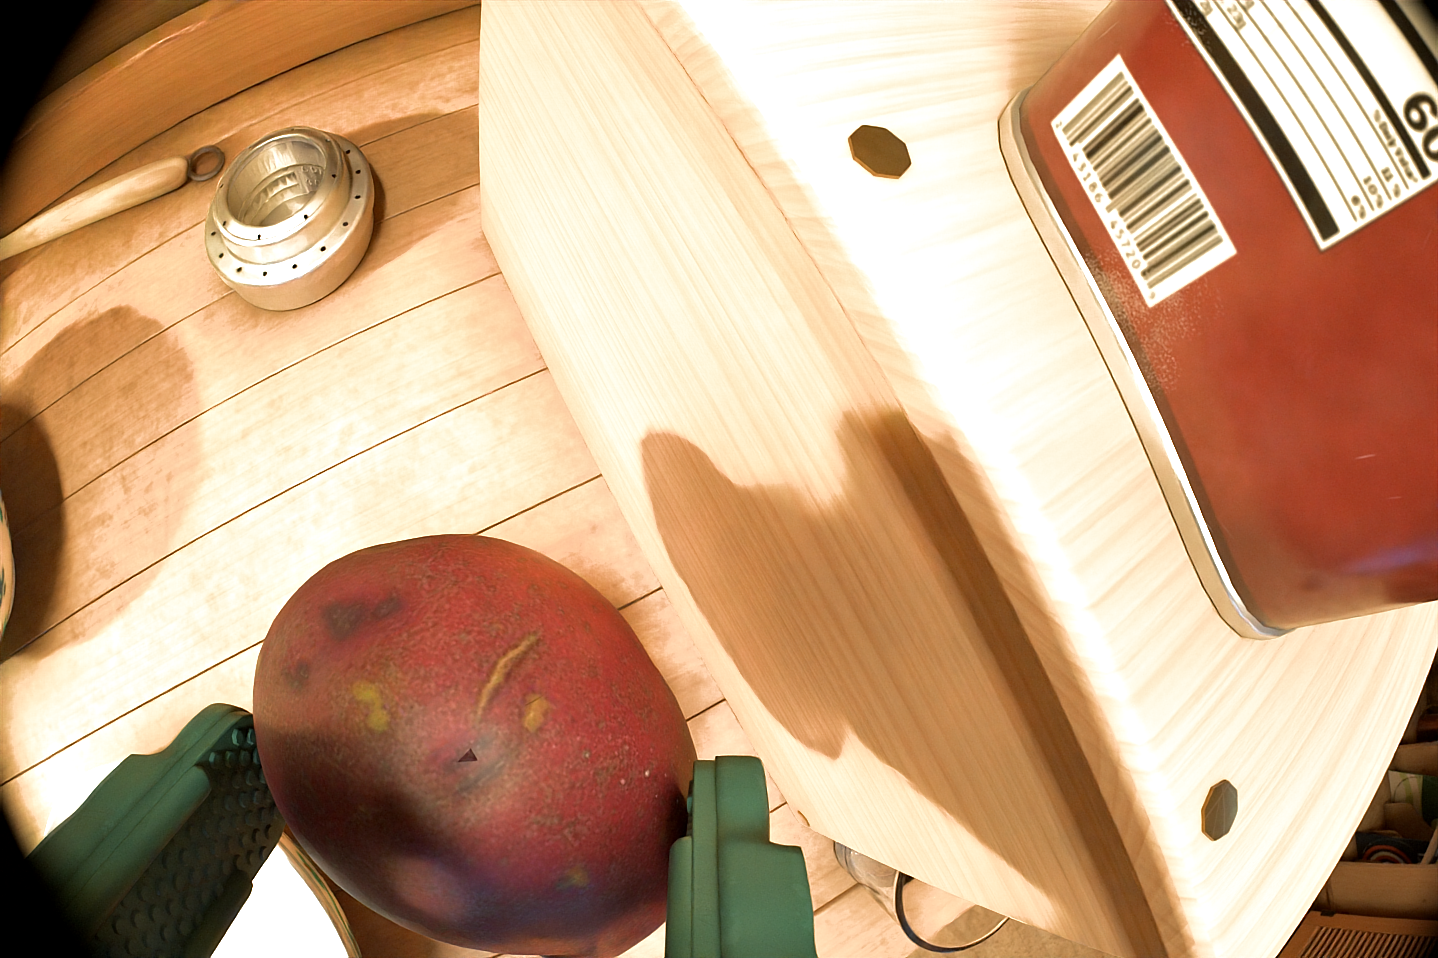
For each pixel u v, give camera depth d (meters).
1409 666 0.096
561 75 0.131
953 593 0.097
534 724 0.096
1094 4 0.109
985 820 0.118
